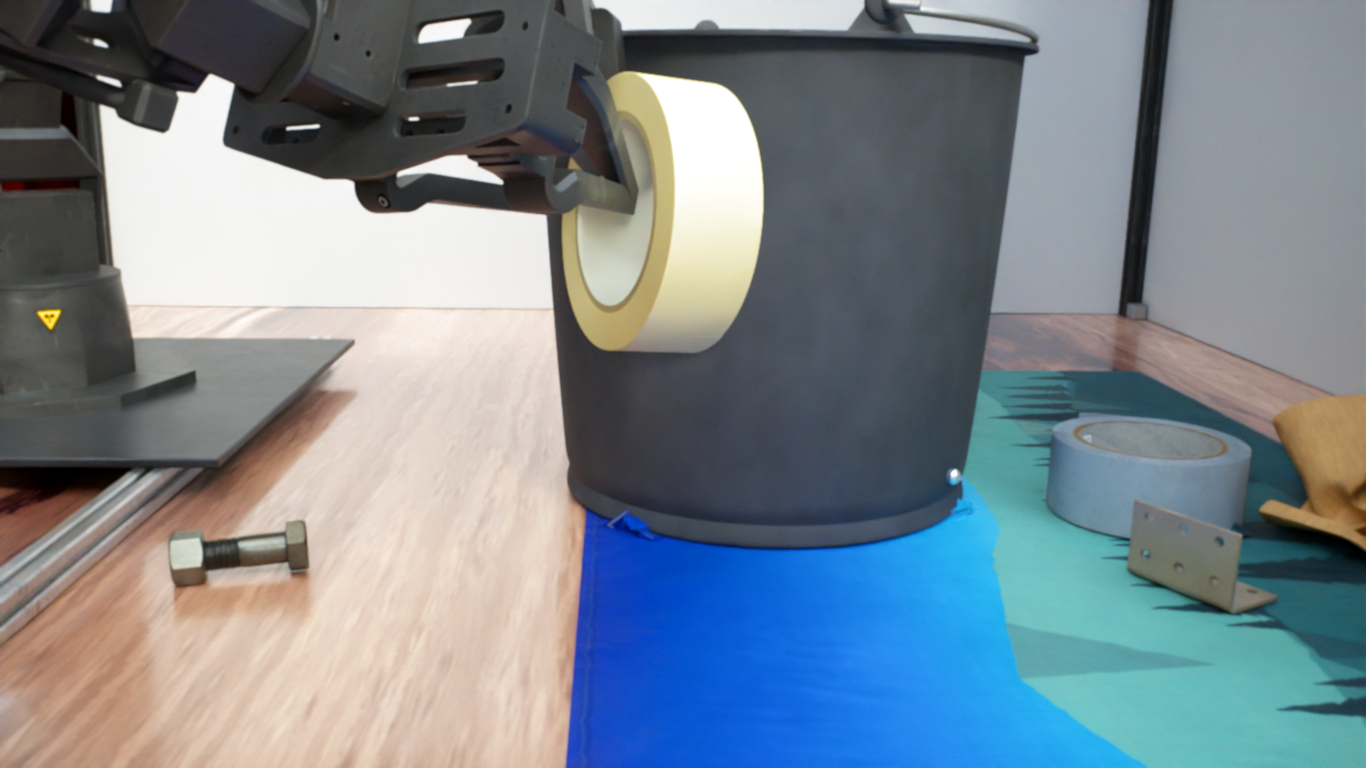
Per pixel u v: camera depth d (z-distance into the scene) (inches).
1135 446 29.54
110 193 53.48
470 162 53.90
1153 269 54.86
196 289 54.63
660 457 25.59
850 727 18.20
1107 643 21.25
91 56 12.73
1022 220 55.66
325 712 18.44
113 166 53.22
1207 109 49.85
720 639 21.16
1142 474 26.04
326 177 15.15
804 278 23.73
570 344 27.03
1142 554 24.07
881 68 22.81
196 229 54.02
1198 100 50.63
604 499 27.20
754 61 22.62
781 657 20.50
